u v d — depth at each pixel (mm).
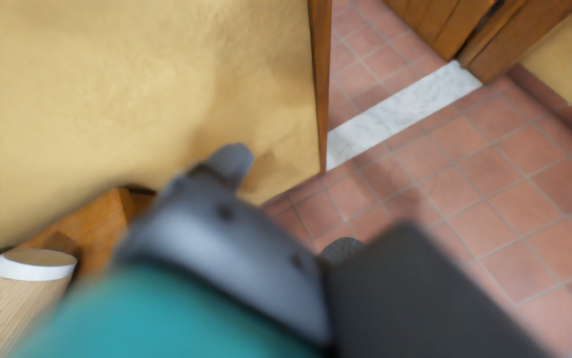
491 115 966
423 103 1049
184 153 363
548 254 802
